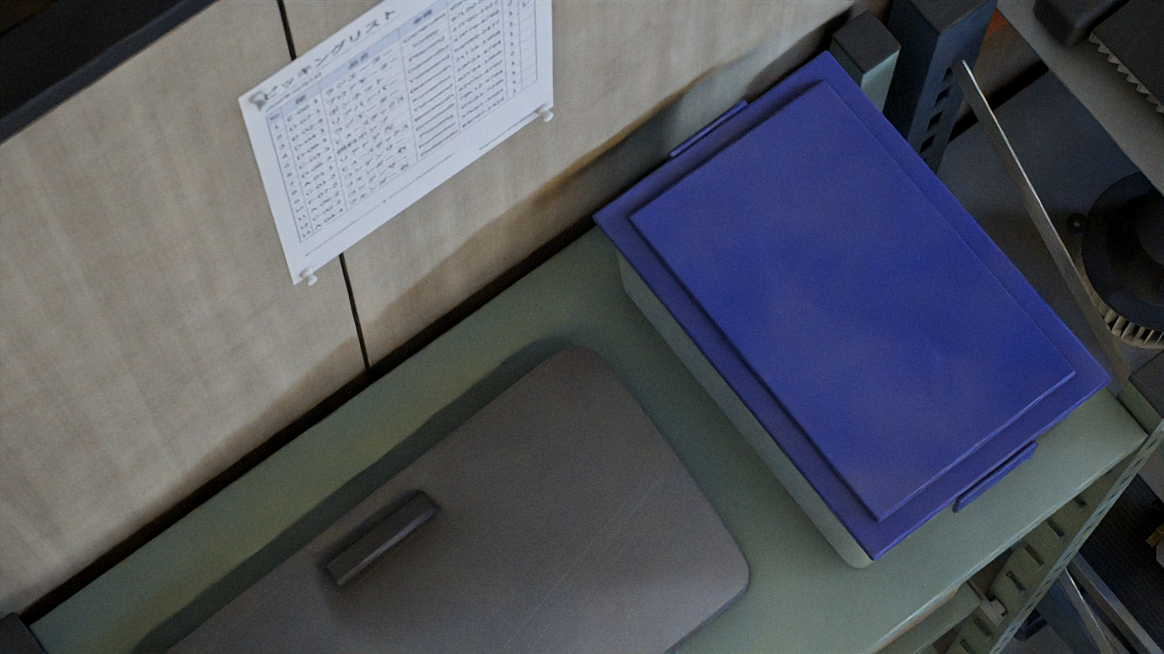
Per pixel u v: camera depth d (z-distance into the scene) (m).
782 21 1.892
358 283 1.759
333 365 1.864
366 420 1.894
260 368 1.769
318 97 1.467
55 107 1.277
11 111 1.254
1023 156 2.438
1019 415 1.765
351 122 1.526
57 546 1.794
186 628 1.843
